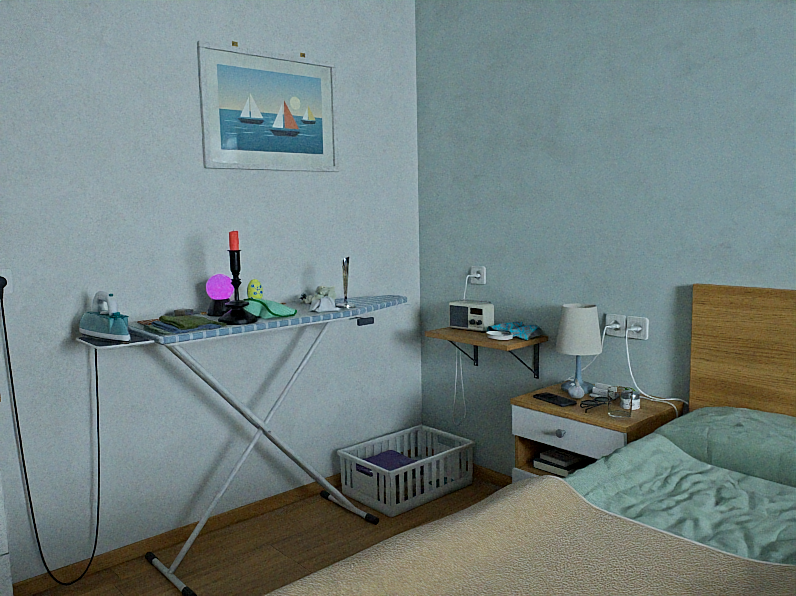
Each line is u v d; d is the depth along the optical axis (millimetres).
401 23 3100
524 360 2860
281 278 2777
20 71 2090
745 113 2104
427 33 3103
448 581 1110
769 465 1711
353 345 3059
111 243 2313
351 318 2613
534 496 1359
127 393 2389
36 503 2217
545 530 1283
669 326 2359
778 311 2046
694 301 2238
